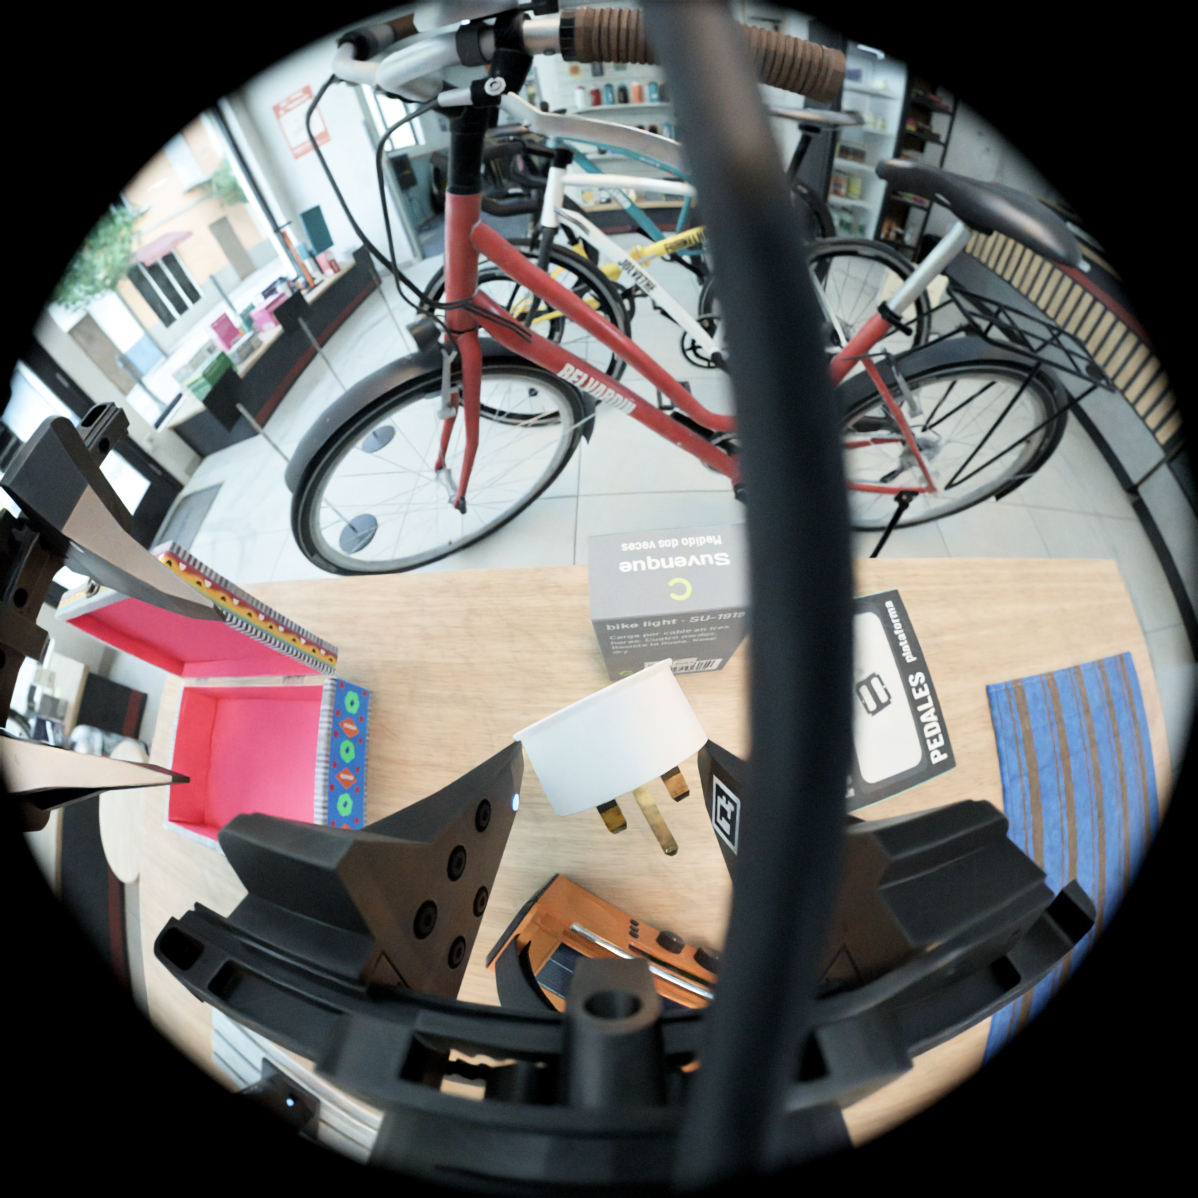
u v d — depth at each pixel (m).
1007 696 0.239
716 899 0.224
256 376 1.649
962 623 0.281
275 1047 0.137
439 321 0.381
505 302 1.942
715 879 0.231
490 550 1.137
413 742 0.302
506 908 0.237
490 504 1.217
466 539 1.104
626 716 0.091
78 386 0.851
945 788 0.225
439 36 0.068
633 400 0.603
